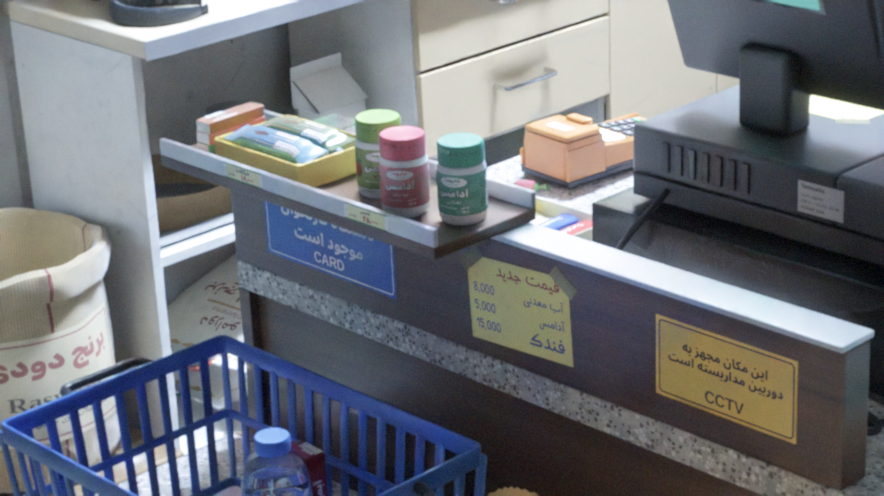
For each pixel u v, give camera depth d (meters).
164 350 3.448
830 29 1.830
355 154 1.925
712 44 1.956
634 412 1.797
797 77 1.892
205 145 2.062
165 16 3.280
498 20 3.799
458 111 3.783
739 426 1.707
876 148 1.866
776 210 1.869
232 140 2.018
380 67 3.766
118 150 3.361
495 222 1.851
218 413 2.086
